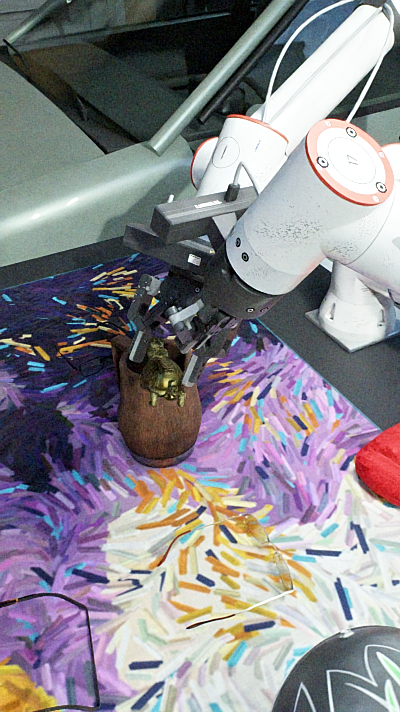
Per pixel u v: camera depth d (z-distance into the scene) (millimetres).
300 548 958
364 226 539
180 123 2020
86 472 1078
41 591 911
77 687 808
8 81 2583
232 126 794
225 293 644
